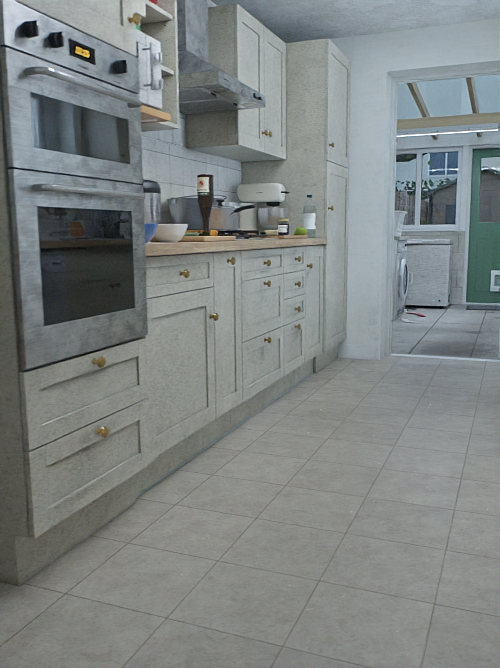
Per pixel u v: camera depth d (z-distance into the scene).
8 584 1.765
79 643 1.507
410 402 3.614
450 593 1.701
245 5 3.922
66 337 1.771
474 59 4.289
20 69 1.556
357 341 4.875
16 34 1.538
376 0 3.858
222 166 4.097
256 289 3.153
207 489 2.409
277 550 1.940
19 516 1.712
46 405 1.732
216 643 1.502
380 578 1.778
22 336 1.619
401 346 5.396
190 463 2.684
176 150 3.531
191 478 2.519
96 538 2.028
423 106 6.953
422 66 4.416
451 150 8.278
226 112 3.508
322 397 3.742
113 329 1.979
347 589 1.725
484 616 1.598
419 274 7.995
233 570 1.827
